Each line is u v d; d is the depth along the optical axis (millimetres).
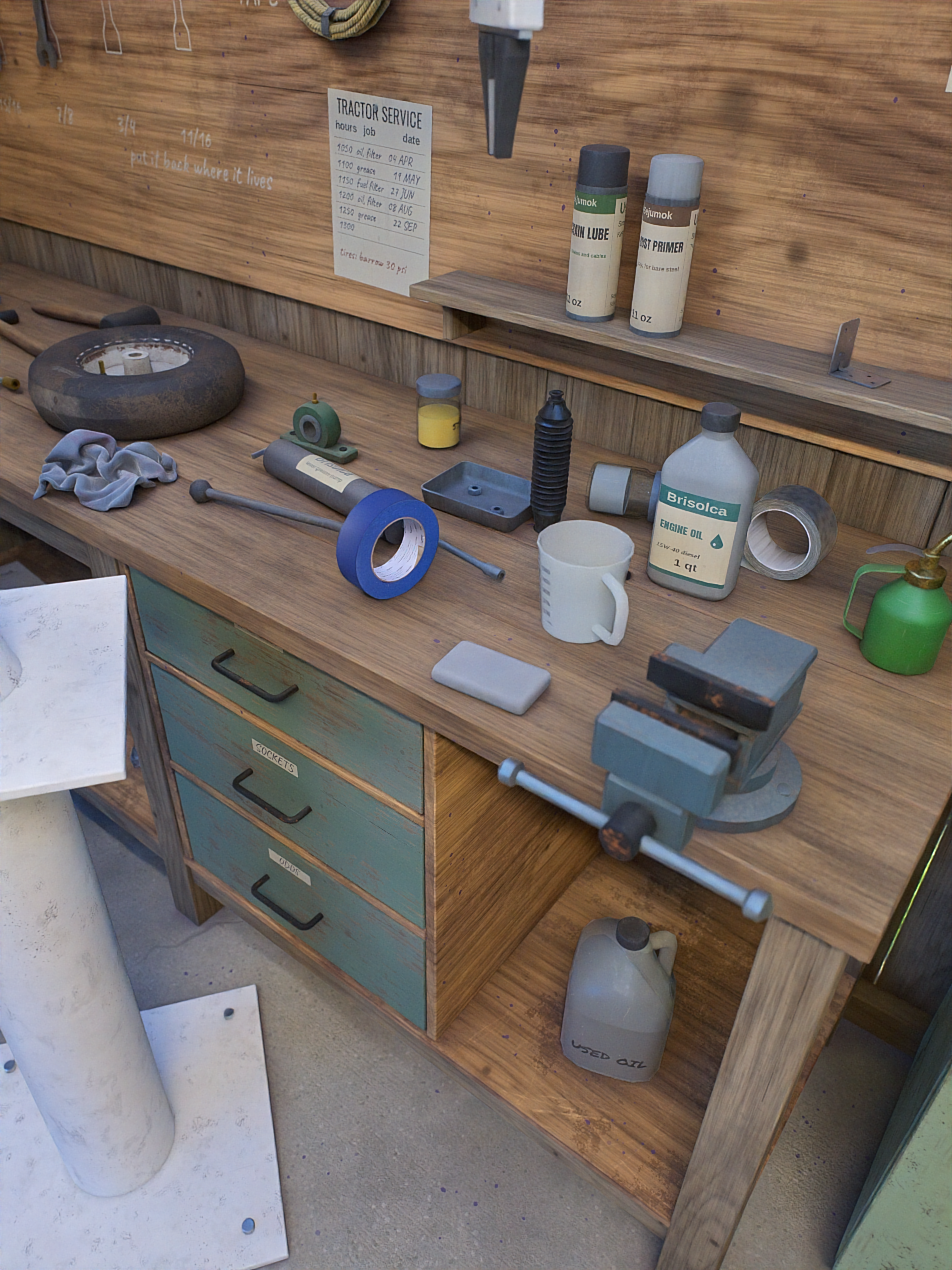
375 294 1579
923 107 994
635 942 1244
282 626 1044
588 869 1665
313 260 1631
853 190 1070
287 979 1690
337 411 1539
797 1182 1428
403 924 1282
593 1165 1255
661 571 1109
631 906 1602
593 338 1228
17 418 1481
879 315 1113
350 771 1187
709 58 1099
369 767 1155
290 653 1147
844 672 995
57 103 1861
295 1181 1410
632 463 1407
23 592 1053
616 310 1298
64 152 1918
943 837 1400
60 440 1297
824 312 1150
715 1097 1015
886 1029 1585
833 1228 1377
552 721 916
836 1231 1374
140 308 1778
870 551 962
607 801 728
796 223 1123
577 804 714
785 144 1091
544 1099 1323
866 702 954
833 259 1116
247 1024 1603
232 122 1601
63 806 1016
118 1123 1283
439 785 1090
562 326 1248
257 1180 1398
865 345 1138
